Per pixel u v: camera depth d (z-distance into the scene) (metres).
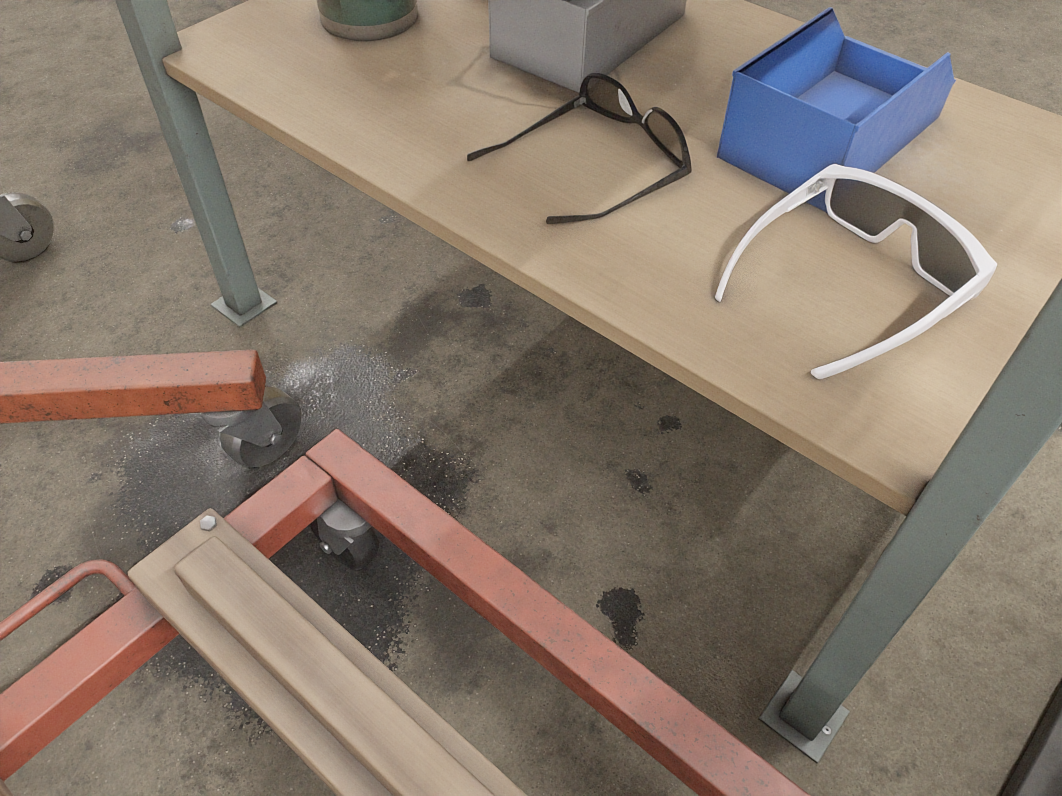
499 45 0.840
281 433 0.951
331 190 1.284
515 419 1.013
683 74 0.839
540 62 0.822
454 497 0.944
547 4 0.776
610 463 0.974
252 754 0.772
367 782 0.579
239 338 1.093
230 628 0.619
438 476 0.962
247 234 1.219
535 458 0.978
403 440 0.993
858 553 0.904
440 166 0.744
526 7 0.792
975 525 0.498
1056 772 0.721
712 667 0.825
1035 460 0.981
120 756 0.771
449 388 1.043
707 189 0.726
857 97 0.809
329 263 1.182
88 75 1.477
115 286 1.151
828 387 0.589
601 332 0.641
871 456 0.553
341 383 1.047
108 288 1.148
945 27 1.596
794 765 0.769
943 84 0.748
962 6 1.646
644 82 0.830
